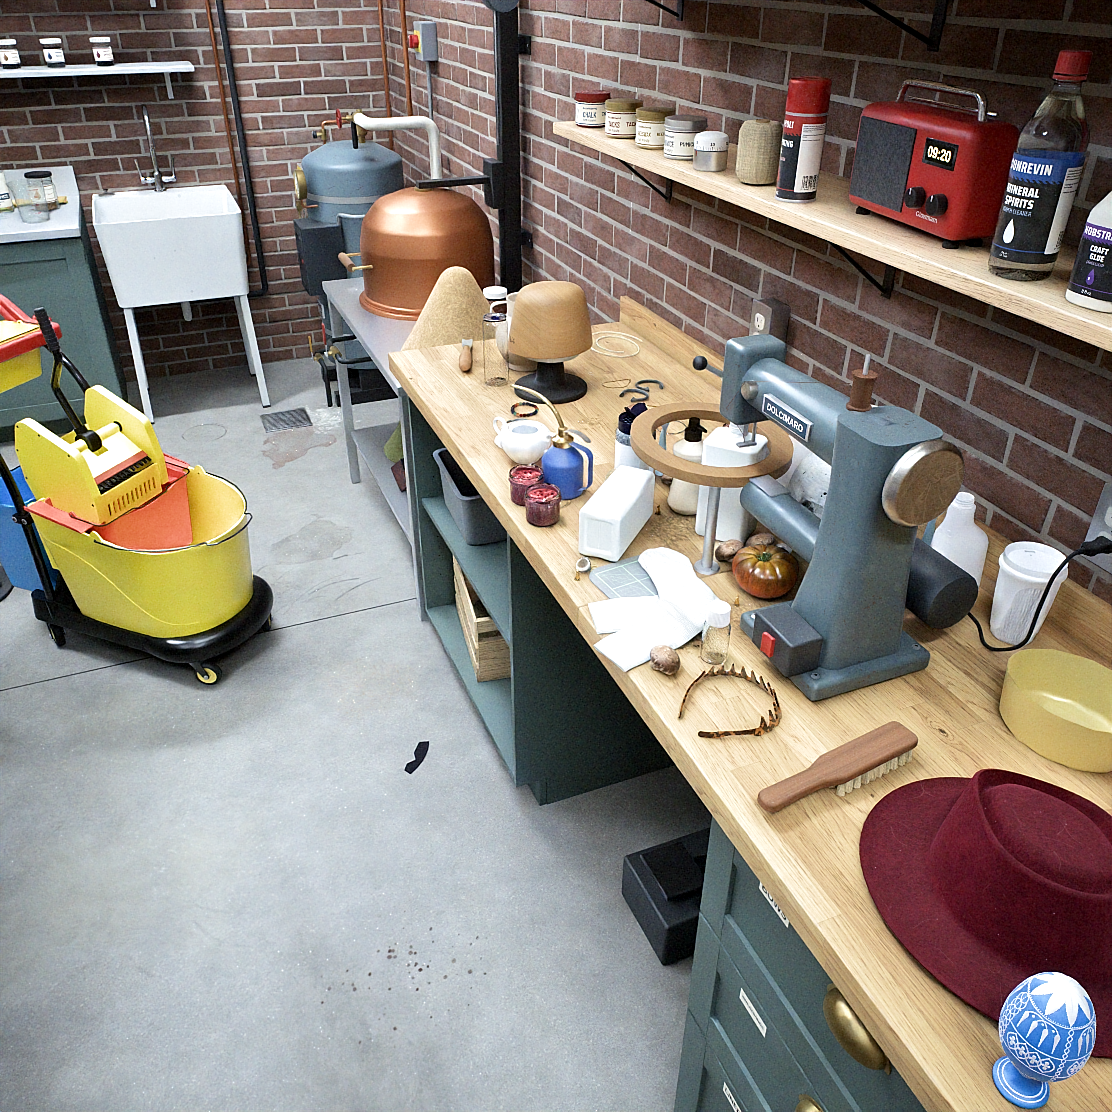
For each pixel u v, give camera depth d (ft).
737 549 5.141
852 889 3.401
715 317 7.202
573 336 6.845
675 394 7.199
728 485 4.852
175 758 8.078
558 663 6.923
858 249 4.456
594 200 8.711
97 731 8.353
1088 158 4.143
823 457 4.119
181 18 13.009
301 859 7.185
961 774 3.879
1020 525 4.905
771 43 5.959
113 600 8.577
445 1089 5.737
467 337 8.661
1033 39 4.265
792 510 4.583
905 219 4.406
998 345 4.789
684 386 7.332
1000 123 3.993
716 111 6.659
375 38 14.031
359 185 12.773
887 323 5.508
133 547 8.611
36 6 12.350
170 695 8.760
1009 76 4.425
